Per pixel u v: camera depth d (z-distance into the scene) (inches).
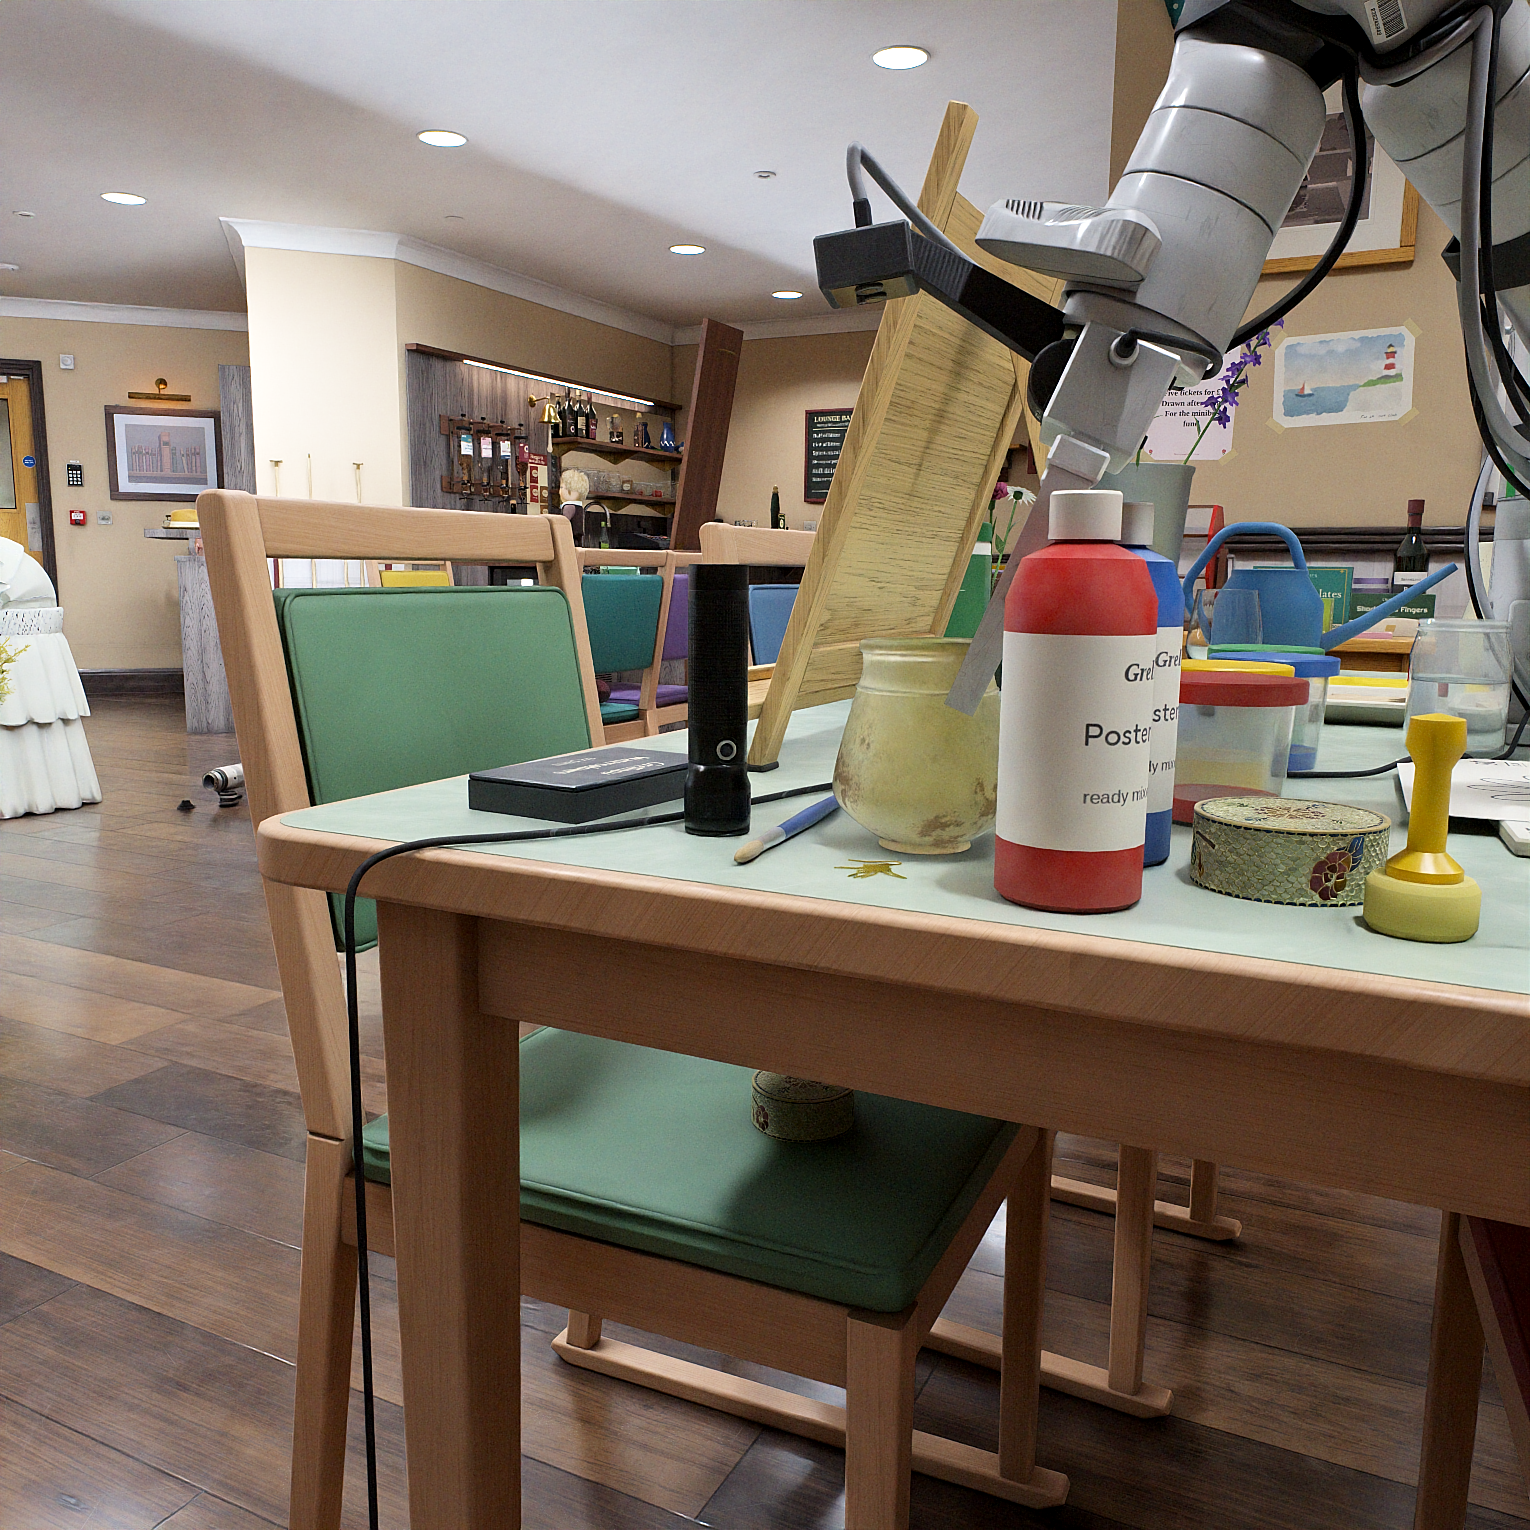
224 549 35.53
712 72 166.89
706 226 241.96
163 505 335.11
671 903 20.57
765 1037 23.22
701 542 57.08
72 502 328.33
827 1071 22.74
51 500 326.37
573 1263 34.10
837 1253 30.58
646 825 25.24
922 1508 47.02
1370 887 18.34
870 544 33.13
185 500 335.60
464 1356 26.95
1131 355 19.95
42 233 252.78
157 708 302.11
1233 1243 65.92
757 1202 32.42
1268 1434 51.29
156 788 195.09
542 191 220.63
